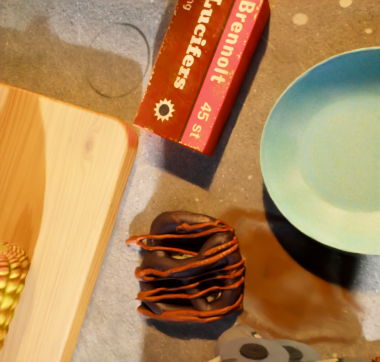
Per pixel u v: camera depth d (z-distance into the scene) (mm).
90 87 277
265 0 211
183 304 239
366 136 201
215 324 230
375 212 197
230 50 214
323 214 203
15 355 265
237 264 215
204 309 221
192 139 219
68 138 260
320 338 207
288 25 225
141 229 254
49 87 292
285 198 205
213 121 215
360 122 203
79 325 261
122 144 243
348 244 188
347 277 204
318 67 197
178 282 241
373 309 199
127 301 255
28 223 269
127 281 256
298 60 221
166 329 243
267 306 219
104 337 260
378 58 190
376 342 198
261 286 221
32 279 264
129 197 259
